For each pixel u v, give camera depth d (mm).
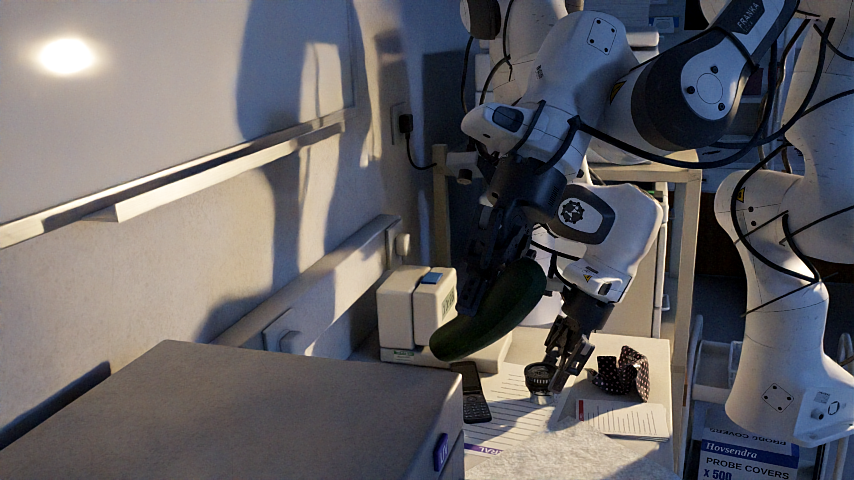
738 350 2108
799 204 960
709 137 677
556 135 708
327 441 571
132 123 749
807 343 1018
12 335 629
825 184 934
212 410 623
